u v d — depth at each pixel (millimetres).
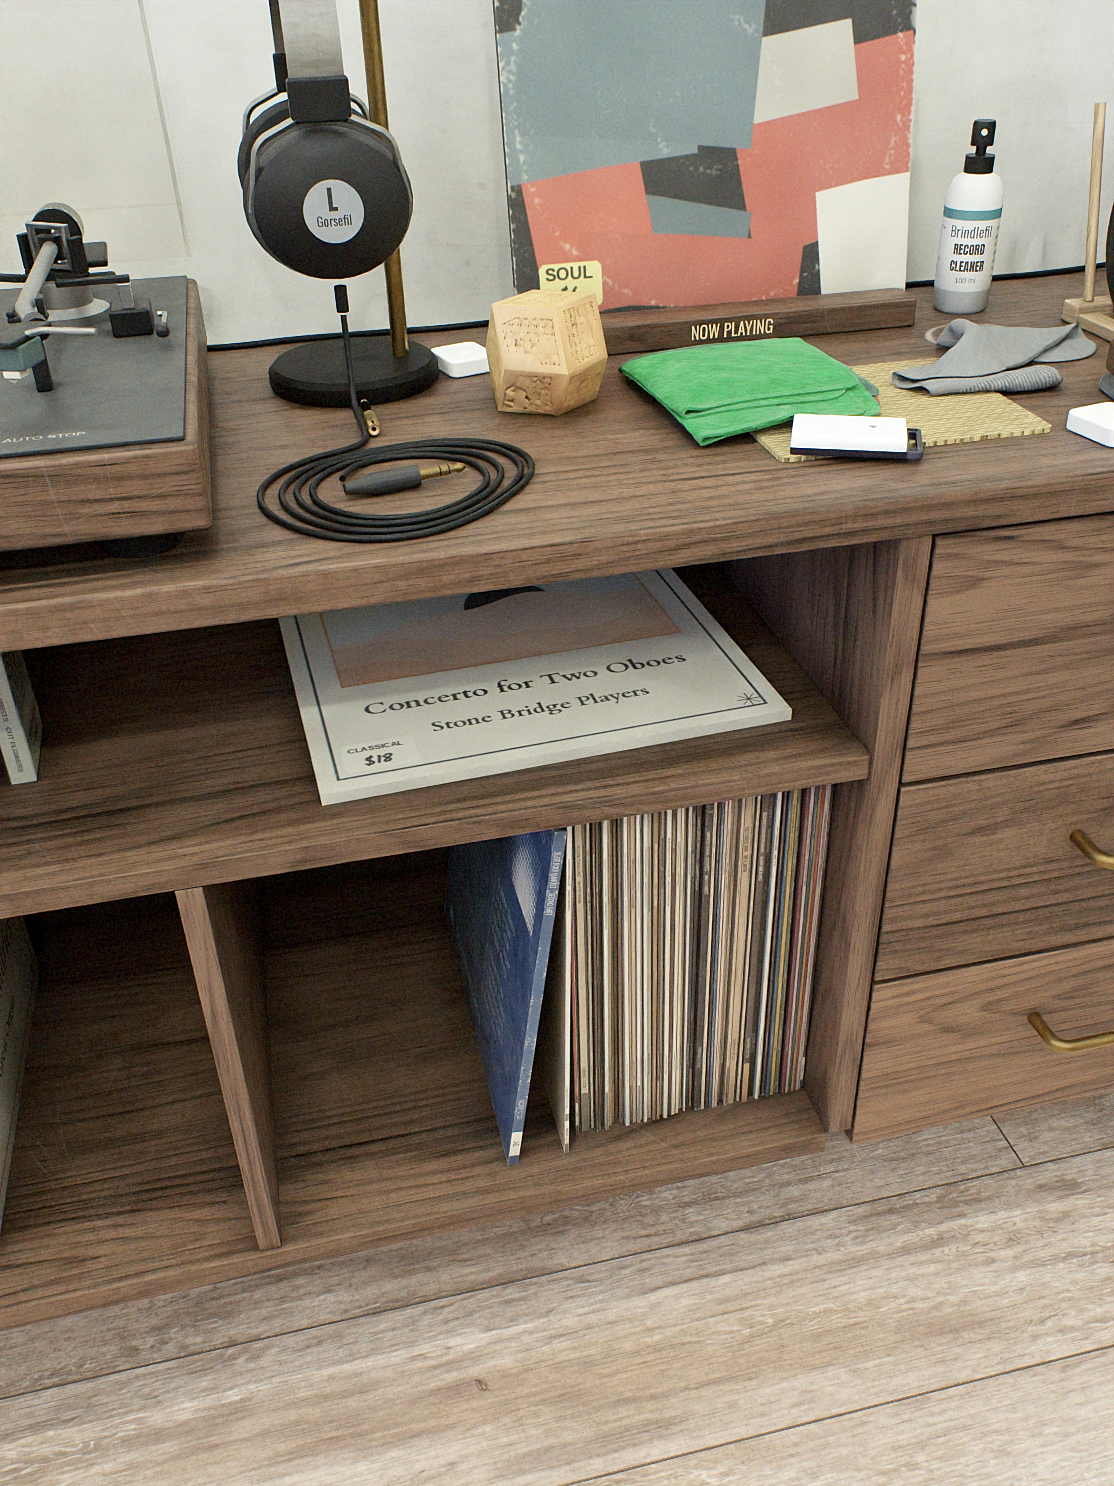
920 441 782
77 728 887
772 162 979
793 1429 1017
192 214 1015
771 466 777
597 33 919
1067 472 757
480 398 896
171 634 999
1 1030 1048
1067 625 812
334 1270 1145
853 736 854
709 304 1004
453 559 687
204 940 789
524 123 930
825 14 948
